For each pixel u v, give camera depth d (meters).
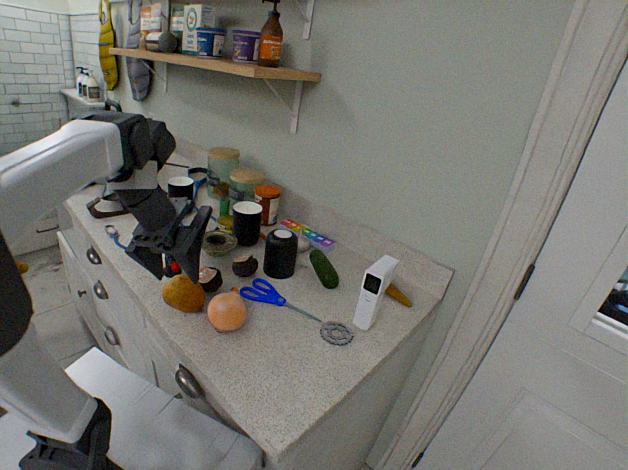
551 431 0.768
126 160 0.384
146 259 0.536
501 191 0.729
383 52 0.825
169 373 0.798
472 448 0.941
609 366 0.649
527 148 0.650
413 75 0.792
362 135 0.936
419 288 0.913
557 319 0.705
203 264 0.866
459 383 0.913
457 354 0.889
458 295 0.865
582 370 0.689
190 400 0.749
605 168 0.579
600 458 0.703
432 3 0.708
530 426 0.803
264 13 1.045
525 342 0.768
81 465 0.386
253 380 0.585
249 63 0.993
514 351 0.792
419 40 0.756
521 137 0.670
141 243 0.490
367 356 0.675
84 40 2.215
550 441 0.775
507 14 0.617
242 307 0.662
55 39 2.342
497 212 0.747
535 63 0.611
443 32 0.713
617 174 0.568
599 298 0.630
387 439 1.181
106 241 0.882
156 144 0.463
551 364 0.735
